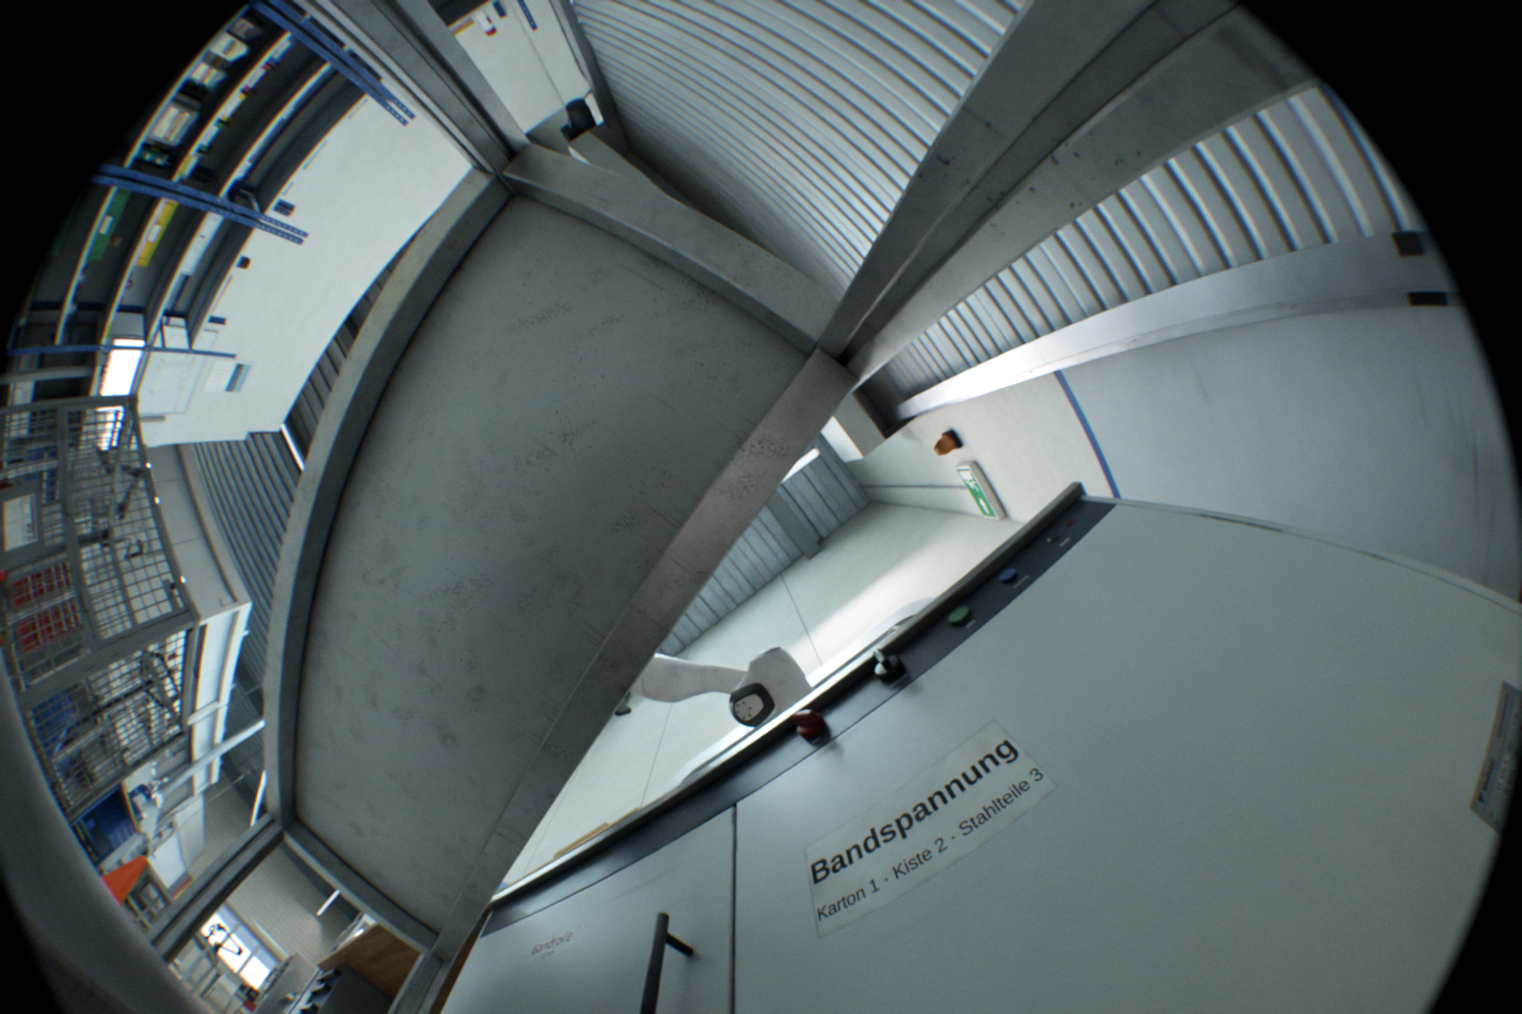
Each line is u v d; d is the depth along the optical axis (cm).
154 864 140.4
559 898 57.3
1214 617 21.3
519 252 26.1
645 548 33.5
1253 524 21.6
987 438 171.2
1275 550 18.3
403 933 44.6
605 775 321.4
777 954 28.3
